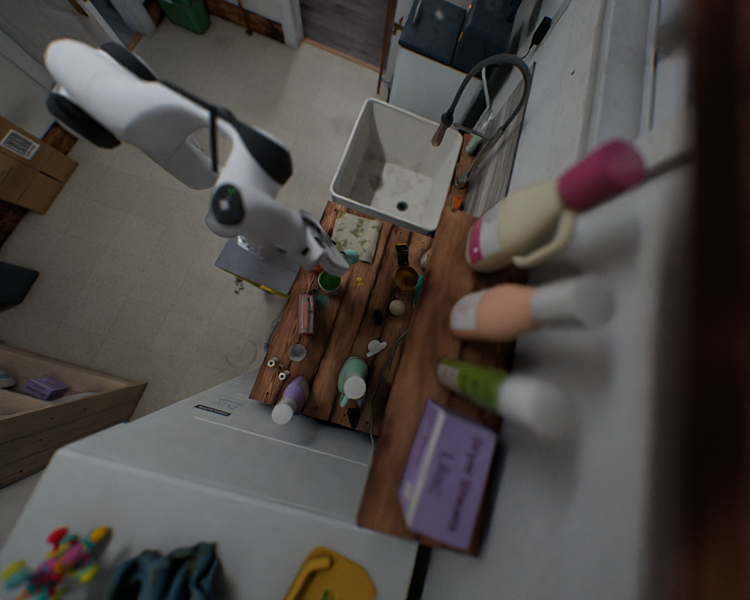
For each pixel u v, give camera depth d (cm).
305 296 76.3
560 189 28.6
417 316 44.9
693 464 7.4
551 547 29.6
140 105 36.7
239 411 74.9
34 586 32.2
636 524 23.2
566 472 30.7
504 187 72.3
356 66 219.6
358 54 222.3
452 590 42.3
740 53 9.7
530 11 107.2
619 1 52.9
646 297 28.5
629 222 33.4
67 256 159.3
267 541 42.1
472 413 43.1
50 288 154.7
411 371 42.9
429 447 35.4
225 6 198.8
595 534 25.9
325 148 200.2
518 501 35.8
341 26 225.4
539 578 29.7
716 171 9.2
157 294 162.7
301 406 69.2
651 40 50.9
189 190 178.3
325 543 43.2
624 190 24.6
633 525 23.3
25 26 122.9
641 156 24.9
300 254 46.0
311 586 41.5
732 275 7.9
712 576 6.5
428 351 44.0
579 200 27.5
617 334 30.2
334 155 200.2
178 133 41.7
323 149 199.8
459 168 109.7
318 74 212.3
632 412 26.3
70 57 35.1
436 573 47.6
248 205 33.9
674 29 14.3
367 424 83.0
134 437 49.1
